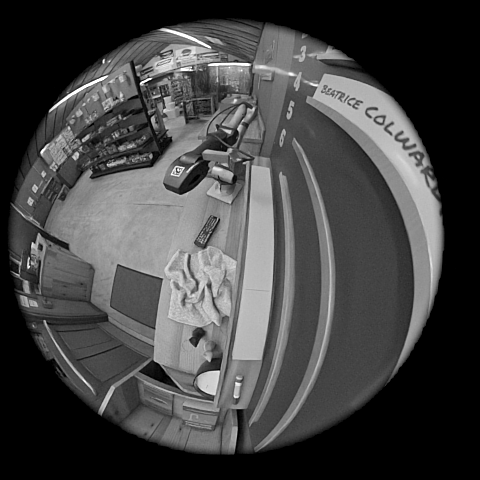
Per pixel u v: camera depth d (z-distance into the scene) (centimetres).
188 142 220.4
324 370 6.0
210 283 44.0
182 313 44.5
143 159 178.7
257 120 91.6
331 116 7.3
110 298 110.9
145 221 149.9
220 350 39.3
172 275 45.0
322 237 12.2
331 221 12.8
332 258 11.6
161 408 16.2
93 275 118.9
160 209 156.1
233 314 25.8
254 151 86.7
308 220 18.7
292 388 8.3
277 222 35.3
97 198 174.3
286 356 14.5
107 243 138.4
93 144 126.1
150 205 159.2
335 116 6.7
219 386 17.9
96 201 171.4
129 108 99.4
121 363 45.2
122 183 182.5
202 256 50.8
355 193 8.5
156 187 171.7
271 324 25.6
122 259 130.6
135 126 127.8
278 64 19.6
